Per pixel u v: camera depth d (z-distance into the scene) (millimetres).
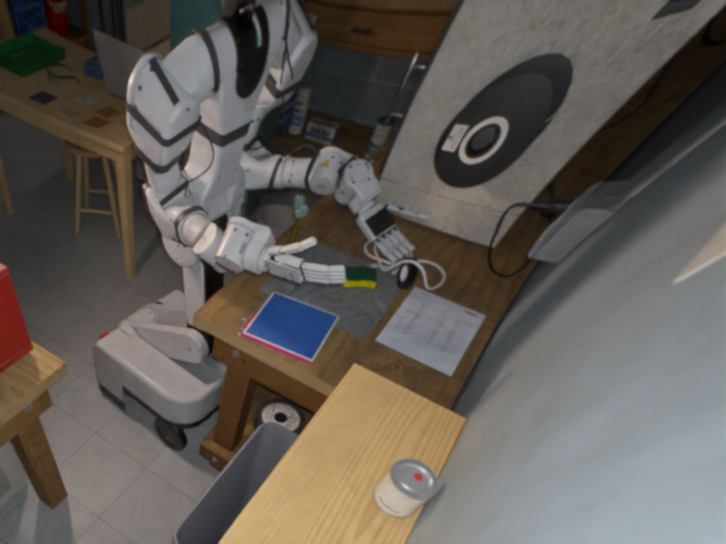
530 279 1410
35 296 2656
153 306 2050
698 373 366
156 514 1900
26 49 2646
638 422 364
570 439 423
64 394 2252
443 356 1228
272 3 1079
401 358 1221
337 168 1306
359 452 846
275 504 782
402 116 1426
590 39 1230
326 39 2950
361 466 829
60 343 2449
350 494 796
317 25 2946
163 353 1907
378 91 3414
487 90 1248
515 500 438
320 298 1350
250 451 1444
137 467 2026
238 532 751
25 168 3478
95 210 2884
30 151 3628
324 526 761
